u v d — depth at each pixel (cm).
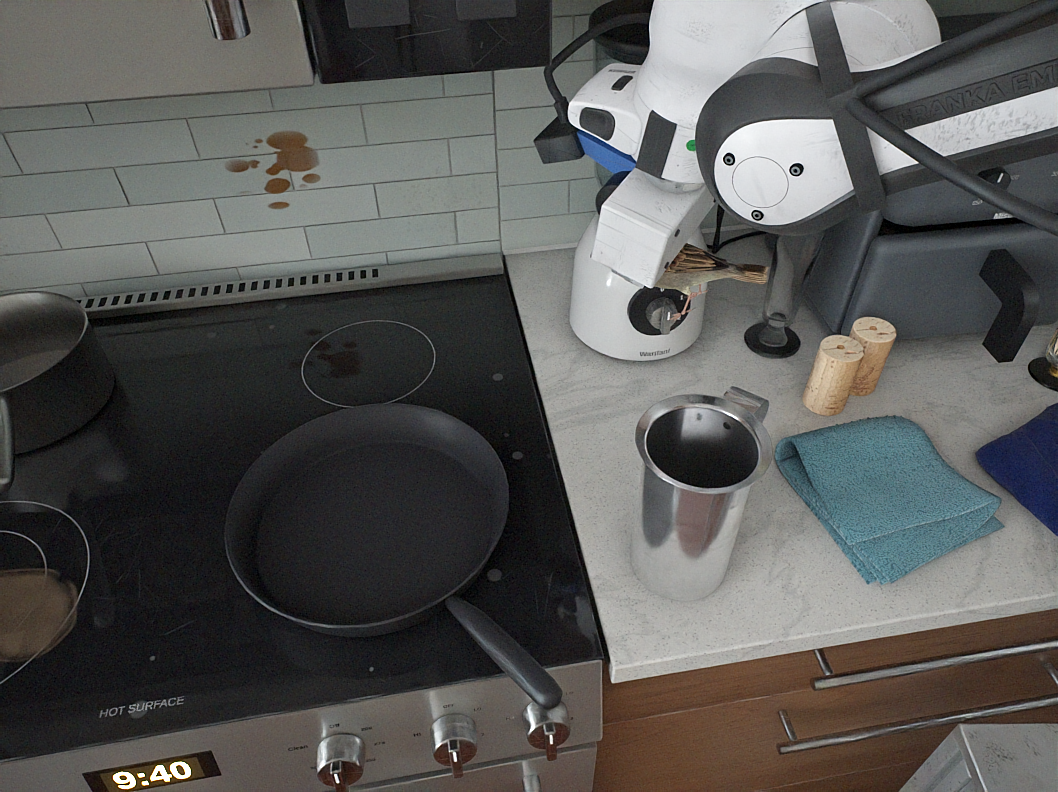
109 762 61.3
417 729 65.4
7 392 77.1
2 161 89.9
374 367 92.0
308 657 65.2
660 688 75.4
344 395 88.5
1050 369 89.3
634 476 79.6
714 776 95.8
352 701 62.6
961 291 85.5
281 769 65.1
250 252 103.2
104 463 81.5
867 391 87.2
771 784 101.7
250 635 66.8
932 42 45.1
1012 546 72.7
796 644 67.2
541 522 75.0
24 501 78.0
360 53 51.2
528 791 73.2
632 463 80.9
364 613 67.6
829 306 92.2
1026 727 67.7
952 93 35.1
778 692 81.0
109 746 60.4
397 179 99.5
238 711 62.0
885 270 81.9
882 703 88.1
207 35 48.8
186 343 95.8
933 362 91.6
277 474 77.2
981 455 78.5
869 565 70.3
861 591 69.5
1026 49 33.0
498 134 97.6
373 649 65.7
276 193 98.0
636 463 80.9
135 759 61.6
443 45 51.7
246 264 104.3
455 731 63.6
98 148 90.6
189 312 100.3
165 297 100.4
